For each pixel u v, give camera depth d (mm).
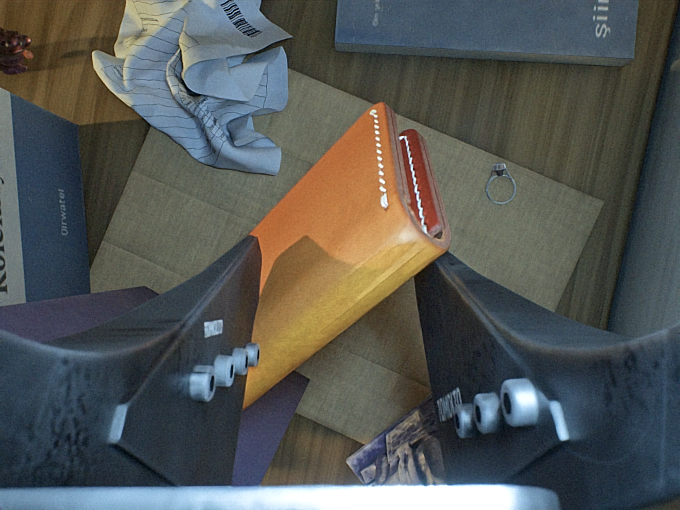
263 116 361
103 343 72
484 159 352
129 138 372
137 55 338
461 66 356
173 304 95
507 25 339
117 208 368
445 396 118
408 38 344
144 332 80
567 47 337
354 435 358
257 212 362
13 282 293
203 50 308
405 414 354
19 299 296
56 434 50
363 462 352
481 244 352
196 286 104
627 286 345
